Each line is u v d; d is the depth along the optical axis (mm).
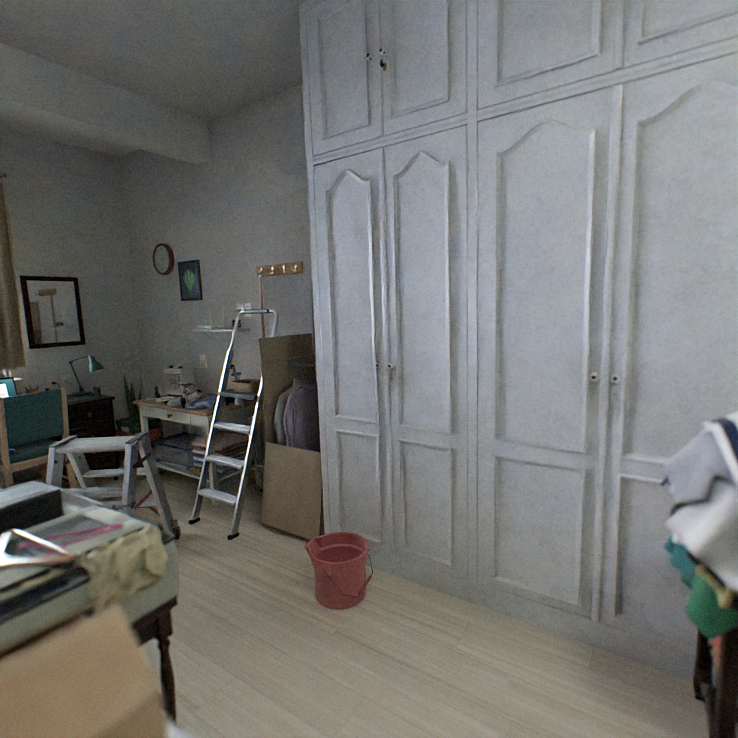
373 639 1960
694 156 1482
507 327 1901
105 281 4336
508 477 1987
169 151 3444
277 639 1979
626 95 1563
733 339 1489
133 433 3902
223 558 2642
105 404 3828
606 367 1703
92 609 1231
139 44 2568
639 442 1682
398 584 2341
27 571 1175
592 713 1576
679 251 1538
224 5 2264
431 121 1967
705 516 1087
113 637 669
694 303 1534
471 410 2042
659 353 1609
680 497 1131
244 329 3634
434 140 1971
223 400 3248
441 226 2005
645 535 1712
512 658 1830
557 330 1792
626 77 1556
